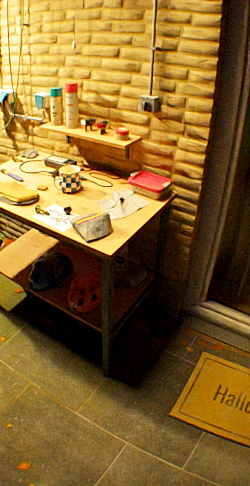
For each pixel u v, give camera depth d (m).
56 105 1.604
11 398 1.555
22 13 1.490
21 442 1.355
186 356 1.833
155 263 1.805
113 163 1.725
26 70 1.712
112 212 1.406
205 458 1.320
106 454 1.344
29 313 2.049
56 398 1.583
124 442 1.401
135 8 1.228
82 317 1.590
